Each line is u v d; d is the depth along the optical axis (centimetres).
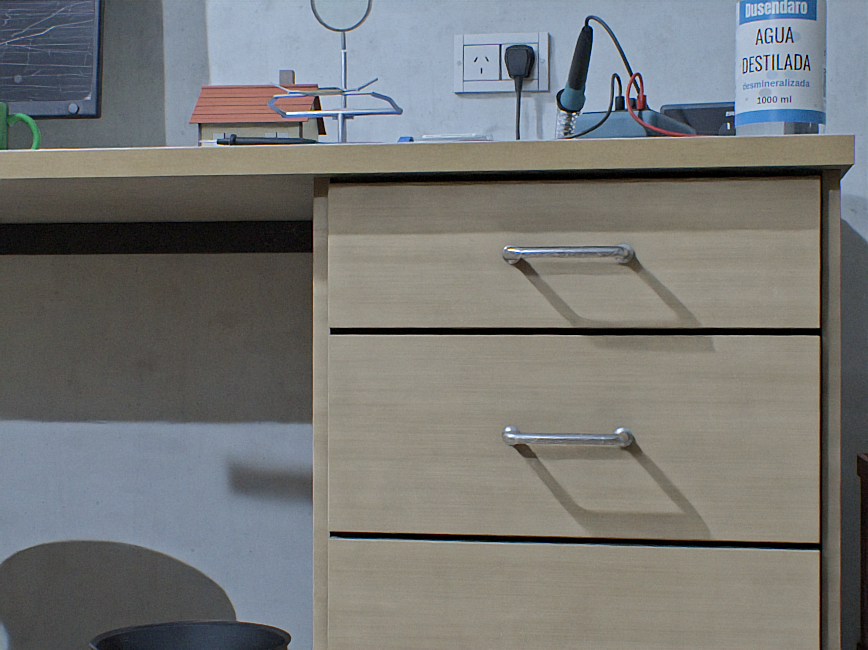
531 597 137.4
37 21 193.5
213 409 204.7
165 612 205.8
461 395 138.4
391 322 139.5
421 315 139.0
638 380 135.7
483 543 138.1
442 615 138.7
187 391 205.3
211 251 201.1
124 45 206.8
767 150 131.5
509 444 137.5
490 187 138.0
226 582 204.4
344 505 140.3
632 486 135.8
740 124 149.7
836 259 134.6
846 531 190.8
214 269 204.6
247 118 184.8
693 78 194.0
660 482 135.4
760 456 133.9
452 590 138.6
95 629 207.5
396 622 139.4
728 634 134.4
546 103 197.1
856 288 190.6
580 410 136.6
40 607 208.9
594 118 139.7
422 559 139.0
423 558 139.0
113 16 207.0
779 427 133.7
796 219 133.4
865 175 190.4
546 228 137.1
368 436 139.9
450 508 138.6
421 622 139.0
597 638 136.4
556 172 137.9
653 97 194.8
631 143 133.4
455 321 138.5
